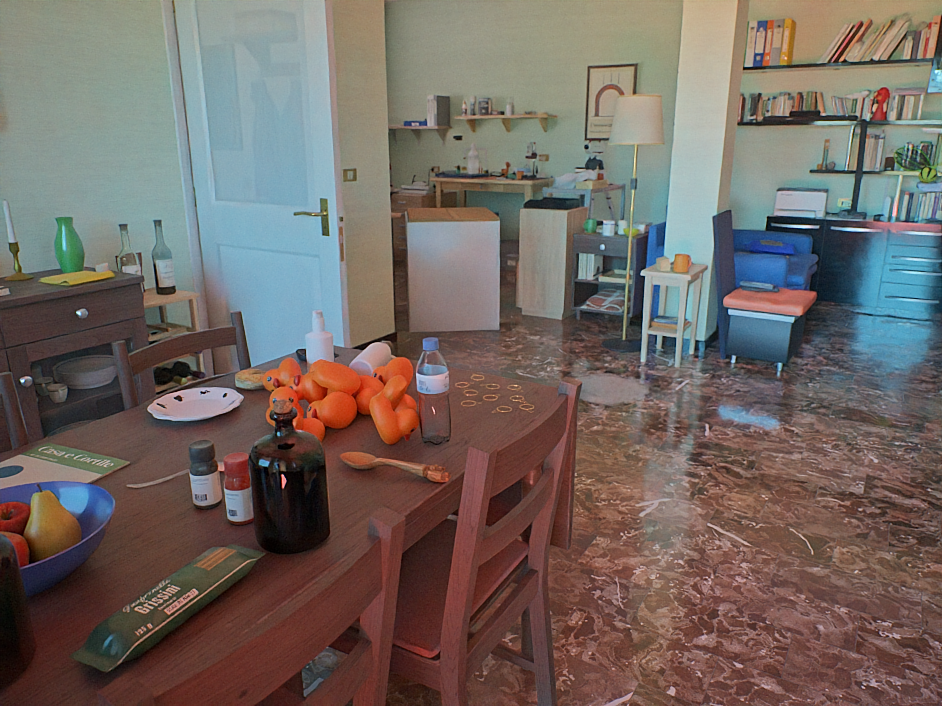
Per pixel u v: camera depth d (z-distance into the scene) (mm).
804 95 5900
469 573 1150
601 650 1900
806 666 1842
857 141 5705
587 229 5128
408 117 8146
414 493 1175
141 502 1147
